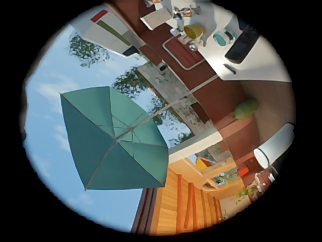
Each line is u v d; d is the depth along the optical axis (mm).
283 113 725
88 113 1246
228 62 429
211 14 207
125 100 2110
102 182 700
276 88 687
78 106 1100
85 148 837
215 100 1686
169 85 4093
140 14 832
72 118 881
